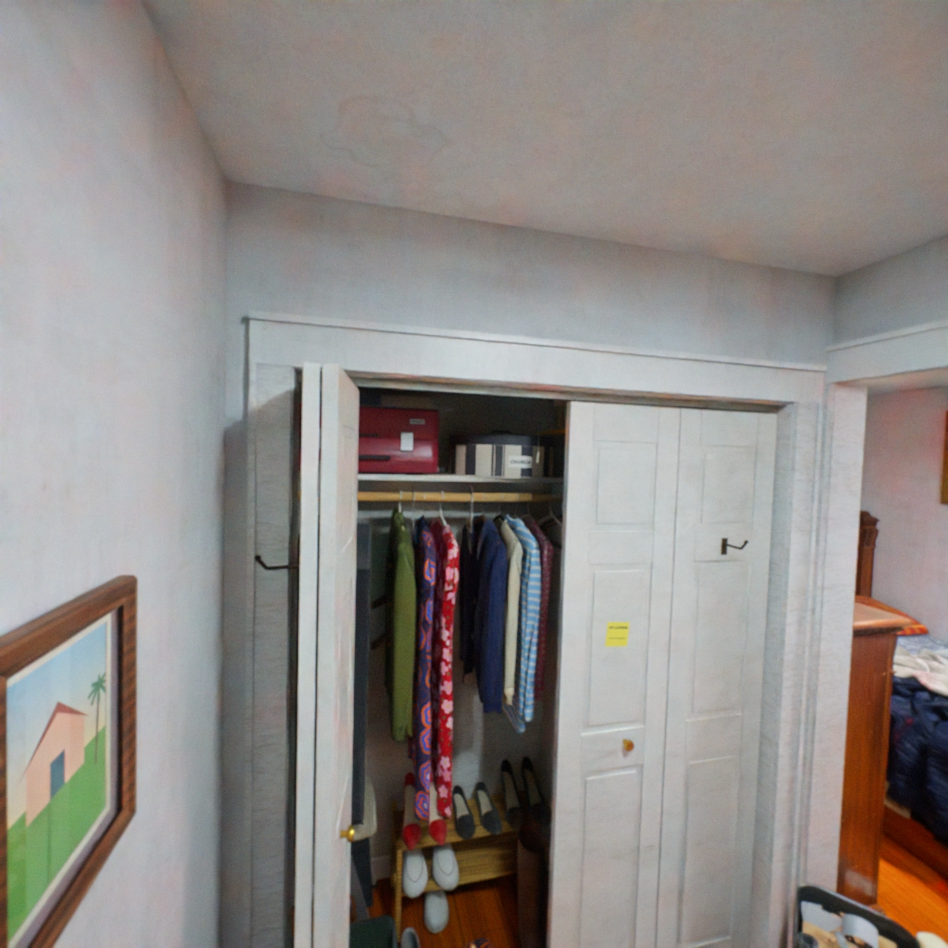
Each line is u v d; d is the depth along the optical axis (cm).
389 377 122.2
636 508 144.4
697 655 152.4
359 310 117.3
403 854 192.9
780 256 139.7
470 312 124.2
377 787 202.8
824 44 69.1
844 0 62.5
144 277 68.1
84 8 52.3
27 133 43.8
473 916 188.2
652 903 152.4
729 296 143.6
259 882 116.0
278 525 113.3
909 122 84.2
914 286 131.7
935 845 213.1
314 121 88.4
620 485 142.7
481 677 163.1
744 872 161.1
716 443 150.3
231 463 111.7
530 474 169.6
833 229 122.9
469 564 185.9
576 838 144.4
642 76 75.8
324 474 90.0
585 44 70.3
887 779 231.2
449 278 122.4
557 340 127.1
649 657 147.8
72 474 51.8
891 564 382.3
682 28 67.2
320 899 93.5
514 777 218.4
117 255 60.4
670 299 138.6
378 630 199.8
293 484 117.4
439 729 158.8
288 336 111.7
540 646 164.4
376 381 123.6
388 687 179.0
